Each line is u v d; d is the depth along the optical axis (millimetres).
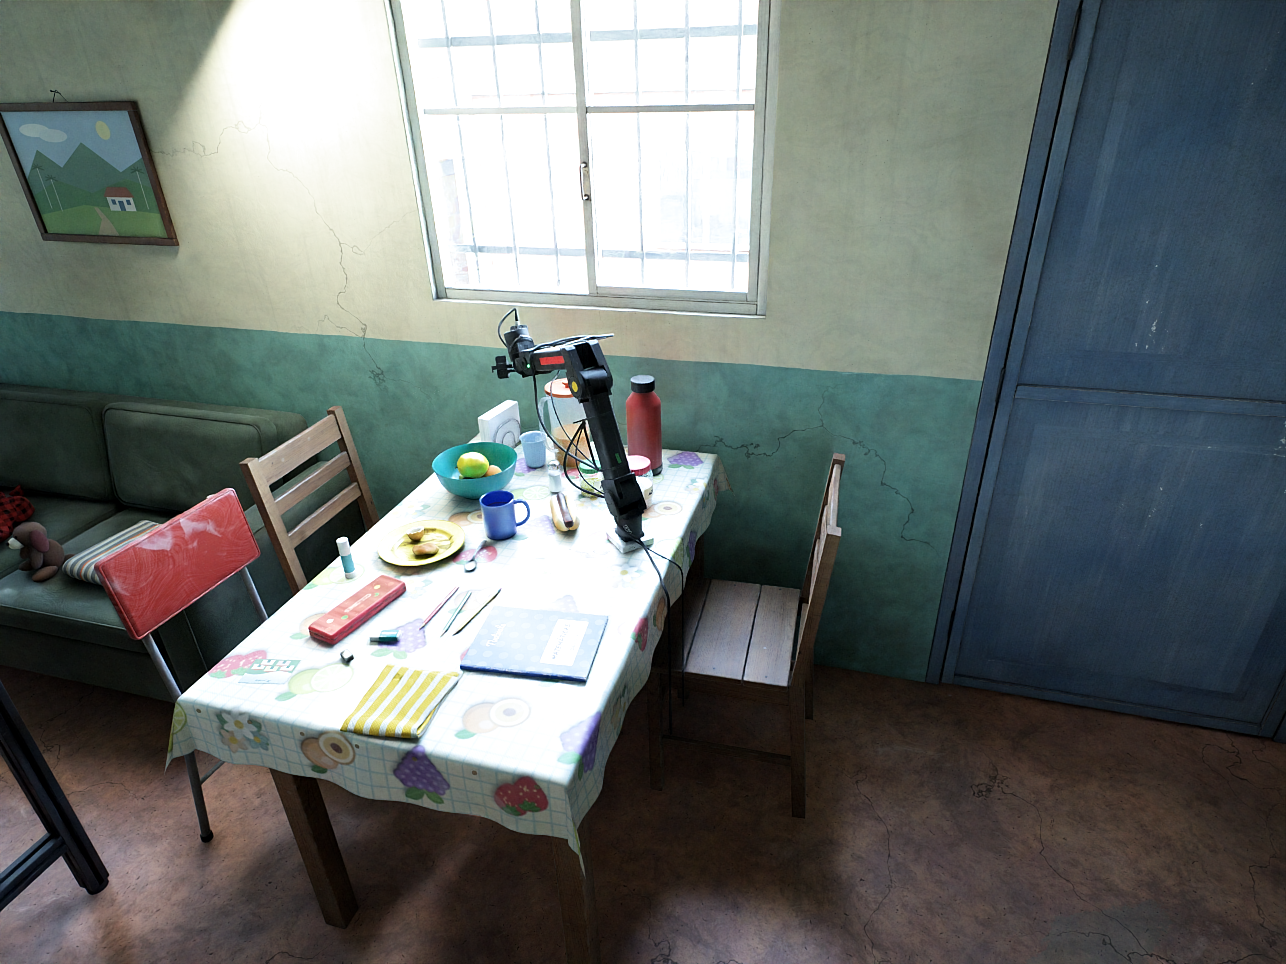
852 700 2388
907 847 1939
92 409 2646
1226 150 1612
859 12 1674
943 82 1690
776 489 2275
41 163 2449
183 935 1793
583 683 1400
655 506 1960
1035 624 2246
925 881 1858
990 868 1884
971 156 1740
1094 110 1647
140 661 2242
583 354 1735
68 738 2342
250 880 1910
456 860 1940
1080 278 1798
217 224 2386
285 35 2050
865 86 1734
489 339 2306
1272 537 1948
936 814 2022
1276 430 1838
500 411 2208
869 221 1861
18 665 2443
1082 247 1769
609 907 1821
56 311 2744
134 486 2644
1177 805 2029
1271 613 2040
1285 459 1856
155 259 2517
